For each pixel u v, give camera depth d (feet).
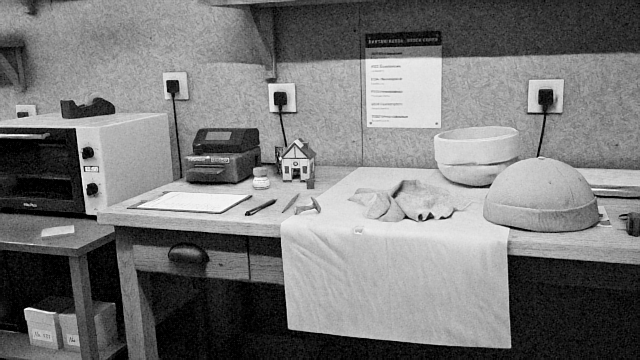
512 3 5.093
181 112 6.360
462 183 4.851
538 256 3.524
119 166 5.542
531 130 5.257
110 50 6.484
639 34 4.836
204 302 6.674
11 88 7.033
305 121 5.925
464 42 5.285
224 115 6.202
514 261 3.691
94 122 5.606
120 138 5.540
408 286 3.793
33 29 6.755
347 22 5.584
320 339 6.388
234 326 6.425
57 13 6.606
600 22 4.908
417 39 5.403
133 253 4.611
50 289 6.741
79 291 4.853
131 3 6.281
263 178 5.020
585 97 5.062
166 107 6.406
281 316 6.486
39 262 7.153
